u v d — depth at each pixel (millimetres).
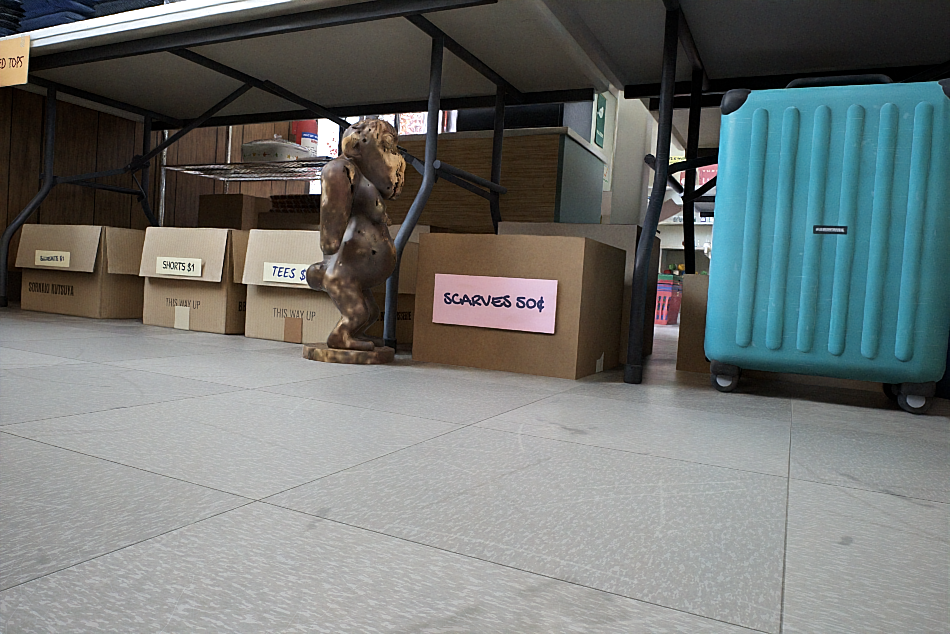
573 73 1720
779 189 1021
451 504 442
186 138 2800
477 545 375
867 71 1491
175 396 751
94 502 401
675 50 1203
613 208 2168
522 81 1814
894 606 327
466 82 1855
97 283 1717
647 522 431
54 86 2010
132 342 1249
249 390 821
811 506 487
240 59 1774
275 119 2251
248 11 1400
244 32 1454
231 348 1257
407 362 1216
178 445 544
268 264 1436
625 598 320
